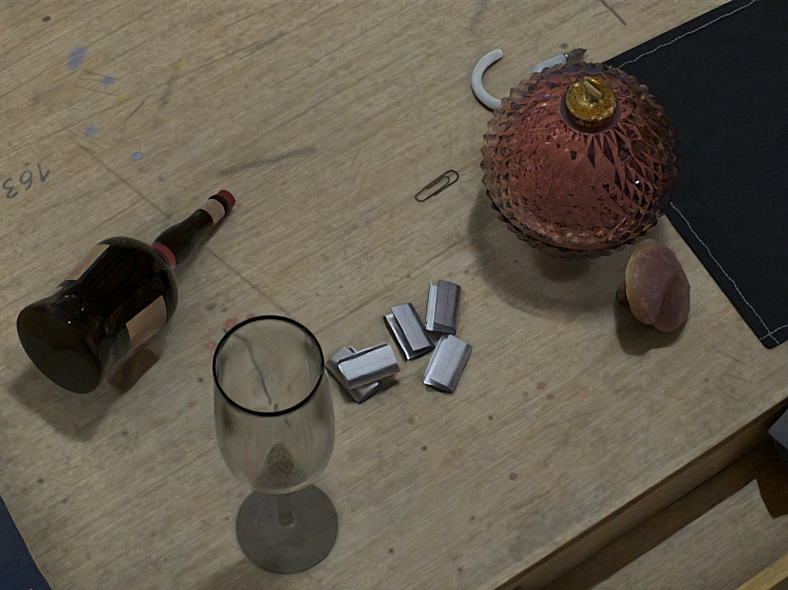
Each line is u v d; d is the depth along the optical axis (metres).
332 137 1.170
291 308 1.112
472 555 1.041
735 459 1.134
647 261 1.080
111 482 1.058
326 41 1.205
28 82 1.187
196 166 1.159
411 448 1.071
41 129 1.170
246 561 1.037
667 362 1.099
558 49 1.204
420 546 1.043
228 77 1.190
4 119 1.174
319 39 1.205
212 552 1.039
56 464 1.063
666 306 1.089
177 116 1.176
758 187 1.156
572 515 1.053
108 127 1.171
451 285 1.112
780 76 1.196
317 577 1.033
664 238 1.139
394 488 1.059
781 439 1.082
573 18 1.216
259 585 1.030
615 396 1.088
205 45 1.202
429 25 1.212
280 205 1.146
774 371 1.097
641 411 1.084
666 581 1.099
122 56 1.197
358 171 1.158
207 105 1.180
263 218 1.141
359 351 1.082
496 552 1.042
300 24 1.211
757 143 1.171
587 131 1.038
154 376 1.090
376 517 1.051
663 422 1.081
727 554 1.108
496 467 1.066
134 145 1.165
